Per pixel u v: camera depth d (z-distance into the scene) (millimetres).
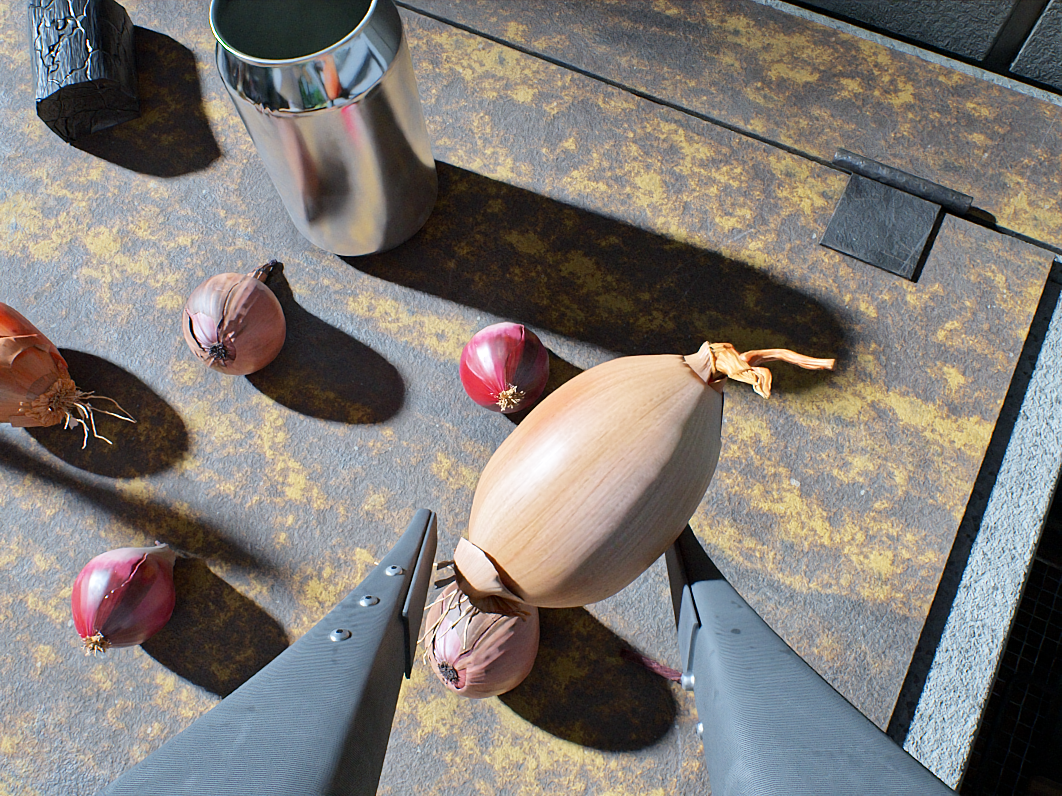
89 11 412
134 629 301
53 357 343
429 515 207
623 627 317
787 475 337
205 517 341
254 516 340
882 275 369
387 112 311
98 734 311
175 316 377
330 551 333
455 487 341
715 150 399
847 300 365
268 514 340
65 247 394
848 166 386
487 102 415
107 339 374
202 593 329
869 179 386
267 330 340
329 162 317
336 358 366
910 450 339
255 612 325
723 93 412
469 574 191
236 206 398
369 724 143
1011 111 401
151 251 391
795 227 380
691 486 178
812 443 341
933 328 359
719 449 186
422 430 351
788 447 341
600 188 393
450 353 364
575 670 312
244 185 403
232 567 333
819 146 398
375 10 293
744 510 332
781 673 153
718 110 409
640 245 380
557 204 391
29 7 414
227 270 385
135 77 423
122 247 392
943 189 376
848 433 342
